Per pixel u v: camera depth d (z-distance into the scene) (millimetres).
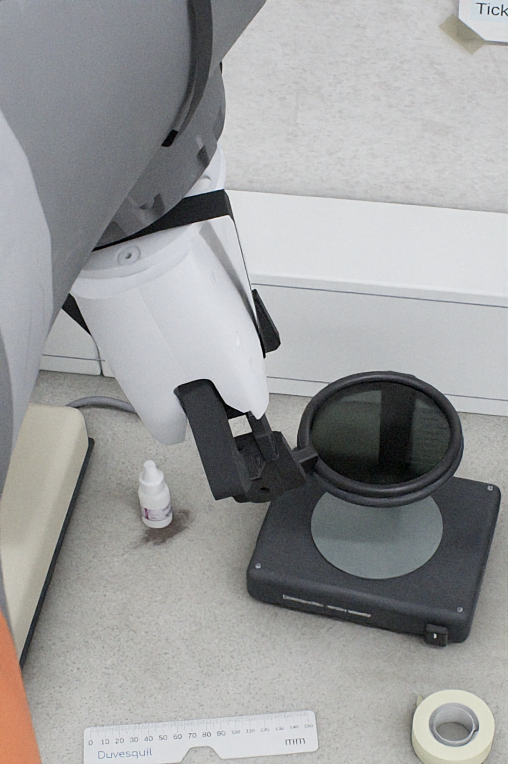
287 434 1139
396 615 981
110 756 943
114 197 280
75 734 958
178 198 446
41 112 237
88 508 1094
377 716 959
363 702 968
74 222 255
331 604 994
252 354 526
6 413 210
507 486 1093
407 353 1108
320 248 1088
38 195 233
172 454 1129
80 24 251
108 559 1060
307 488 1049
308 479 1055
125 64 265
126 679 987
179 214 475
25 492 1032
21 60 233
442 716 943
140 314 481
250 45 1040
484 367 1104
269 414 1154
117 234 450
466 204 1116
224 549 1063
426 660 989
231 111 1089
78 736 957
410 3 990
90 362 1179
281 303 1092
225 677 986
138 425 1152
